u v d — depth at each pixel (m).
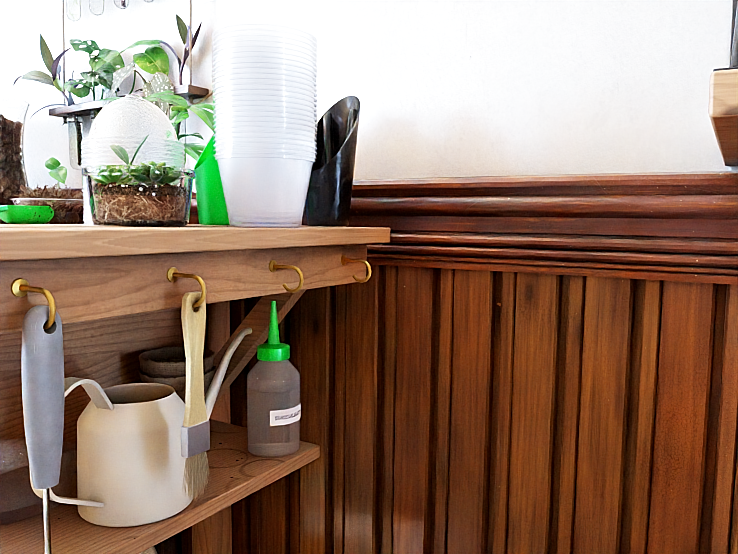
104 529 0.504
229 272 0.536
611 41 0.649
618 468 0.660
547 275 0.686
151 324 0.760
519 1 0.695
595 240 0.649
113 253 0.413
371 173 0.808
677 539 0.634
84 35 1.089
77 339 0.675
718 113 0.329
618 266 0.642
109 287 0.435
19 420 0.623
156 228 0.466
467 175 0.741
